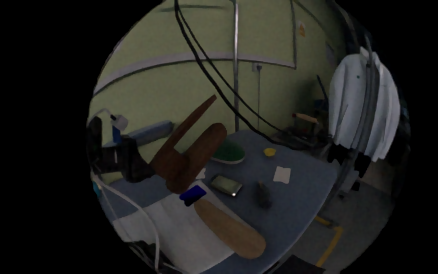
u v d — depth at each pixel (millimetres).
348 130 755
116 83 350
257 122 1207
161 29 394
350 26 919
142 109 529
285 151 668
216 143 398
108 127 386
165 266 109
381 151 566
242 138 795
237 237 254
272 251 244
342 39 3065
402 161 862
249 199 410
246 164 578
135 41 314
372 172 1560
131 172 197
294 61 1288
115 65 287
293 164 572
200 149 390
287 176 500
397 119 404
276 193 431
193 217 331
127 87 417
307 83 1670
